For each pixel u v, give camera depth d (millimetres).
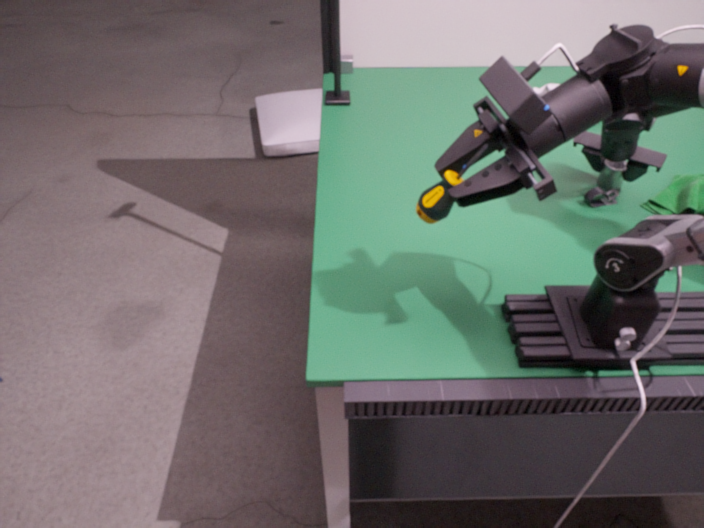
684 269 818
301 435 1431
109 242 2022
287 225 2097
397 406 662
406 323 738
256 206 2189
